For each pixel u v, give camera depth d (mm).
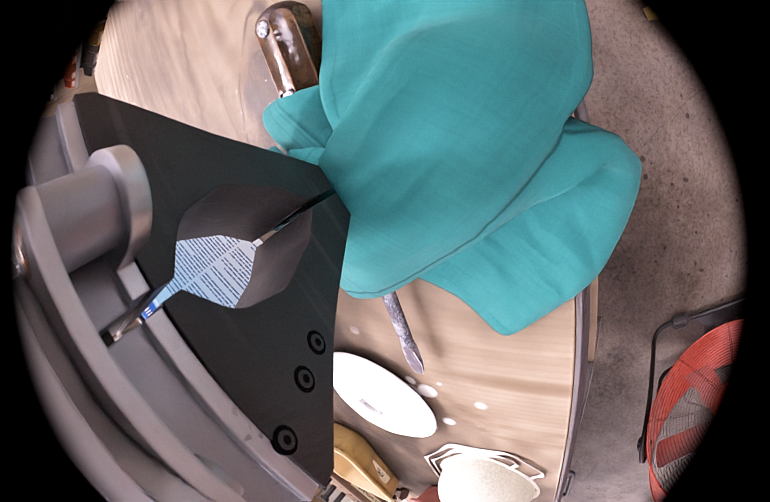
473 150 94
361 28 112
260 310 60
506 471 262
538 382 178
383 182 108
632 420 1171
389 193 109
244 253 250
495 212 112
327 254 89
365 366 260
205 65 180
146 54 214
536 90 80
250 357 52
